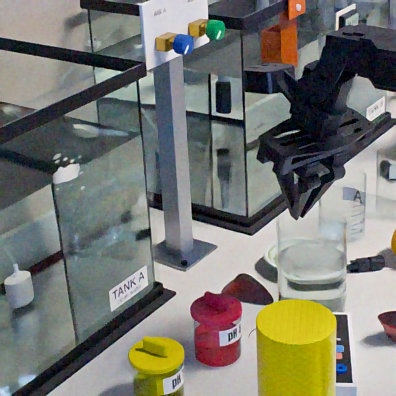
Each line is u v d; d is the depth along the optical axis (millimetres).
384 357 1095
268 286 1256
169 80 1228
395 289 1229
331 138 992
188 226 1332
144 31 1152
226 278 1282
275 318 902
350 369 1011
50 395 1069
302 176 993
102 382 1085
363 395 1034
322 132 981
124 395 1060
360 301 1208
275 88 1015
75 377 1097
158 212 1480
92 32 1534
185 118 1272
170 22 1191
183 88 1254
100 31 1550
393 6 2492
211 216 1440
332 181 1034
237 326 1081
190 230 1338
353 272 1275
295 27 1416
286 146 962
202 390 1060
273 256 1304
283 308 917
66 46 1490
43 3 1429
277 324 893
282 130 987
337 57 926
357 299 1213
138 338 1162
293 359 873
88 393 1068
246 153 1364
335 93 954
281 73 1017
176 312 1211
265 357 892
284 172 961
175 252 1339
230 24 1287
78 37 1509
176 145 1267
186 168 1298
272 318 903
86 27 1520
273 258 1300
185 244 1335
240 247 1359
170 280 1286
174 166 1279
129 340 1160
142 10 1141
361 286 1241
